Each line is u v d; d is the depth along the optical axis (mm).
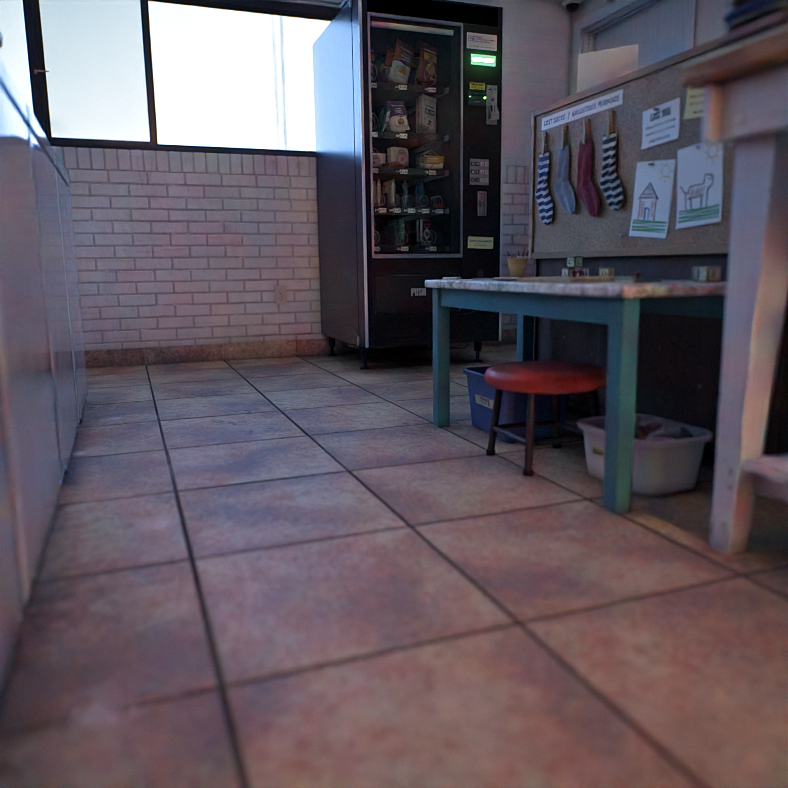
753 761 773
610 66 2249
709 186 1731
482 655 991
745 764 768
